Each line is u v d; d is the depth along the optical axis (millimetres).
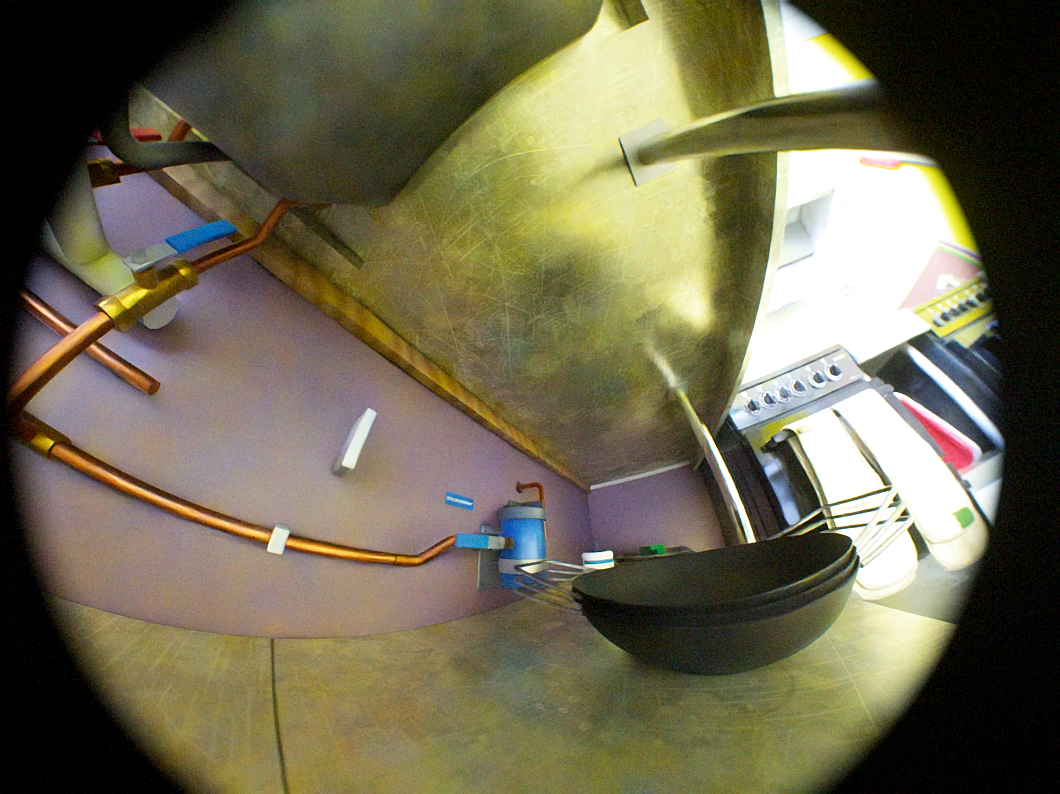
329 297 237
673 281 239
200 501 85
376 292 273
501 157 142
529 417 560
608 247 218
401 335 346
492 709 77
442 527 319
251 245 113
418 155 135
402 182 163
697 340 319
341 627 140
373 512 237
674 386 429
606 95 79
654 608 86
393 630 181
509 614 288
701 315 275
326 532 179
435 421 397
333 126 54
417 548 267
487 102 103
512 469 569
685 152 76
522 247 229
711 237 172
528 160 144
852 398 168
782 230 97
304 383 210
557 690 95
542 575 301
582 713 68
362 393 283
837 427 183
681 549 495
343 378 262
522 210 191
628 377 421
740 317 238
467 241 223
